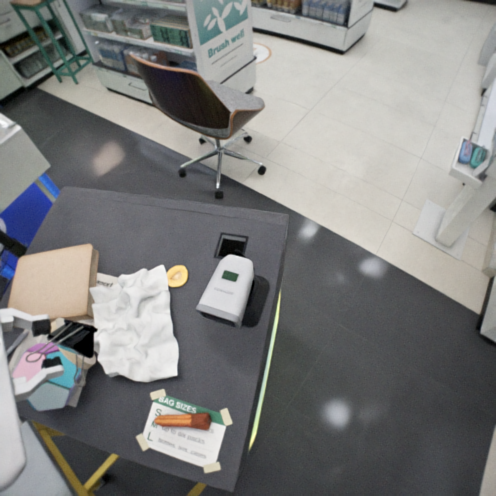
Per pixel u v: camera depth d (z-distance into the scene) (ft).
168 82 4.179
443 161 6.971
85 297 1.990
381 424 4.294
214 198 6.647
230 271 1.544
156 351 1.895
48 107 9.210
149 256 2.260
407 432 4.190
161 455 1.584
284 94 8.468
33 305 1.969
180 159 7.311
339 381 4.694
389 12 11.840
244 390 1.770
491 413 4.195
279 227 2.330
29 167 3.649
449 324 5.003
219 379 1.809
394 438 4.166
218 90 5.841
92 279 2.130
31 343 1.938
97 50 8.211
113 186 7.020
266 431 4.372
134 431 1.654
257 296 1.947
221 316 1.419
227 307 1.442
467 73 9.121
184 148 7.500
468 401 4.321
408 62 9.447
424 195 6.456
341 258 5.793
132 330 1.927
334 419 4.399
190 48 5.995
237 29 6.496
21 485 1.613
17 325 0.817
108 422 1.679
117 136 7.969
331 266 5.722
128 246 2.313
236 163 7.133
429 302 5.242
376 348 4.916
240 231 2.329
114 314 2.003
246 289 1.517
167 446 1.610
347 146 7.281
